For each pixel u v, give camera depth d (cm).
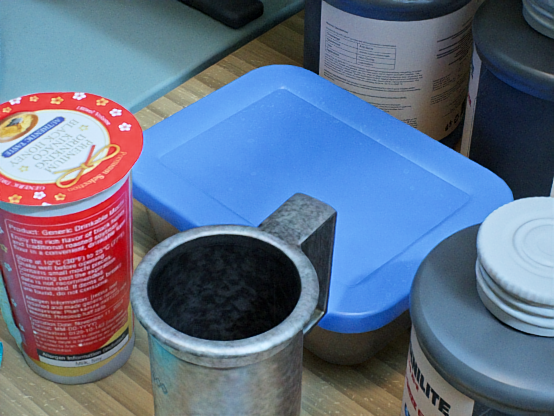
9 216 44.8
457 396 40.0
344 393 51.2
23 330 50.0
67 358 50.1
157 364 41.0
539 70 51.8
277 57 70.3
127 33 72.2
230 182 54.3
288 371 41.0
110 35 72.0
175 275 42.7
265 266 42.9
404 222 52.4
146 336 53.6
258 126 57.5
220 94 59.0
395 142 56.3
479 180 54.2
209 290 44.1
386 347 53.2
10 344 53.1
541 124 53.3
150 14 73.8
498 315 39.7
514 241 39.8
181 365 39.7
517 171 55.4
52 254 45.8
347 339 53.6
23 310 48.8
